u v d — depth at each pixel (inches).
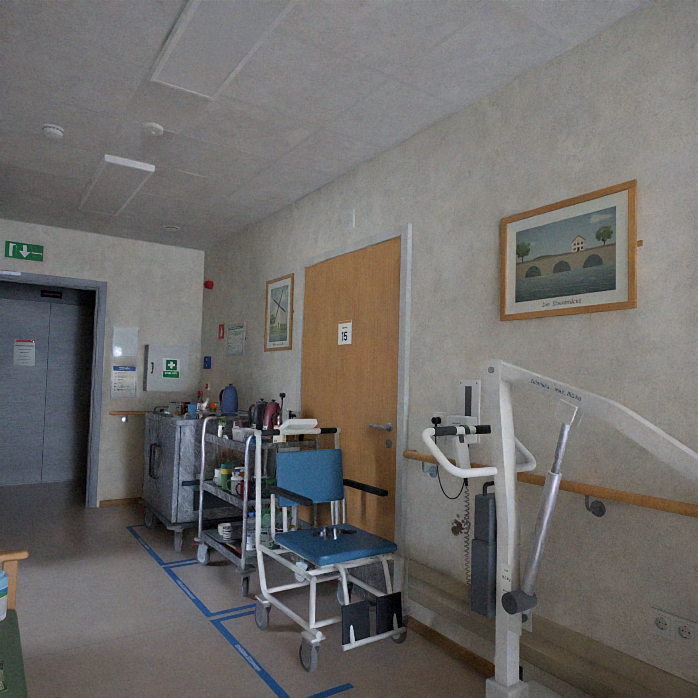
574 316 82.95
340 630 108.54
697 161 69.42
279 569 142.46
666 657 69.66
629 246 75.59
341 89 99.70
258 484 112.07
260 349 177.80
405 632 102.33
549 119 88.45
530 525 87.74
